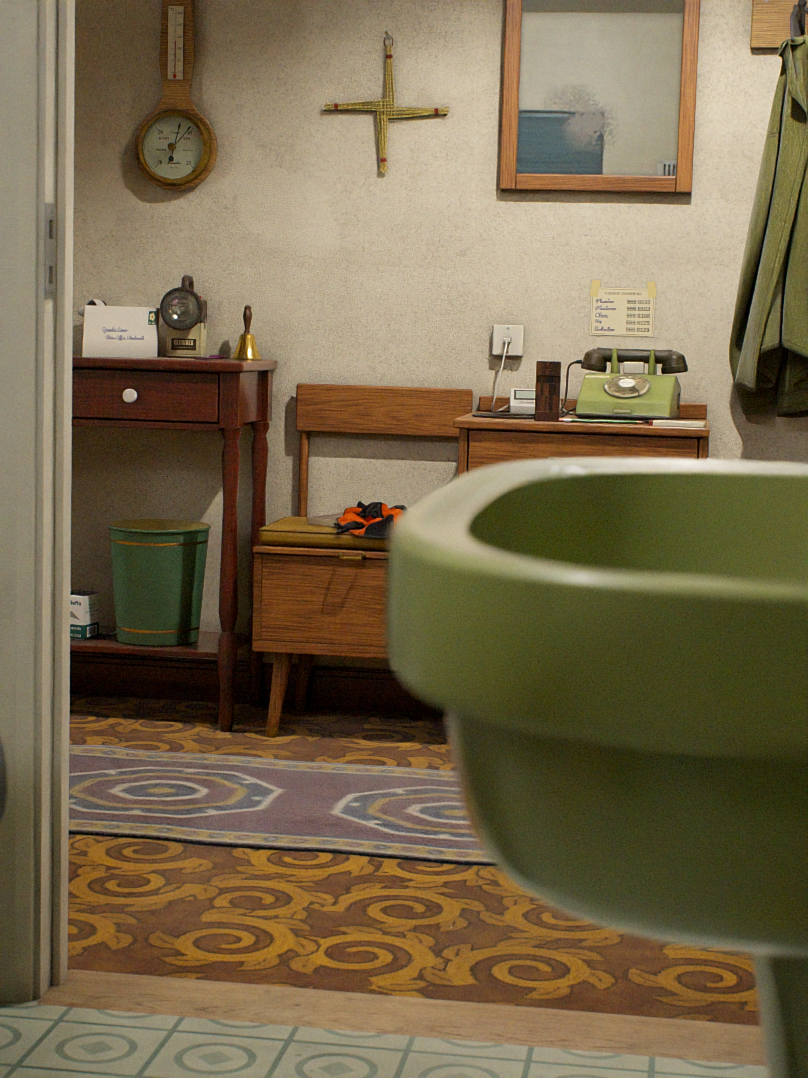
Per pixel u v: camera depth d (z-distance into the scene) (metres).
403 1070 2.276
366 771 3.748
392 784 3.650
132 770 3.702
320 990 2.536
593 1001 2.526
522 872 0.708
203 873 3.053
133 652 4.122
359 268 4.251
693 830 0.647
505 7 4.139
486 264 4.207
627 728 0.607
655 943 2.770
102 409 4.042
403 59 4.184
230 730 4.094
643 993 2.562
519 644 0.623
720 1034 2.408
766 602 0.592
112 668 4.428
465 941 2.755
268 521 4.347
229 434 4.006
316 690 4.359
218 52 4.245
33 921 2.462
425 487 4.283
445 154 4.193
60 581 2.454
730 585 0.597
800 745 0.595
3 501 2.390
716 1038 2.394
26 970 2.461
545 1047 2.360
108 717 4.203
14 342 2.365
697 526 1.118
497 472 1.026
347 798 3.534
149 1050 2.315
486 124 4.173
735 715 0.597
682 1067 2.309
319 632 3.981
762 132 4.085
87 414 4.048
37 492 2.400
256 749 3.935
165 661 4.411
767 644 0.593
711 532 1.118
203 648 4.140
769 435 4.154
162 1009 2.446
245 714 4.276
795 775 0.630
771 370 4.023
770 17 4.037
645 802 0.649
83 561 4.425
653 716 0.604
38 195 2.357
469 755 0.722
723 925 0.662
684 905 0.662
